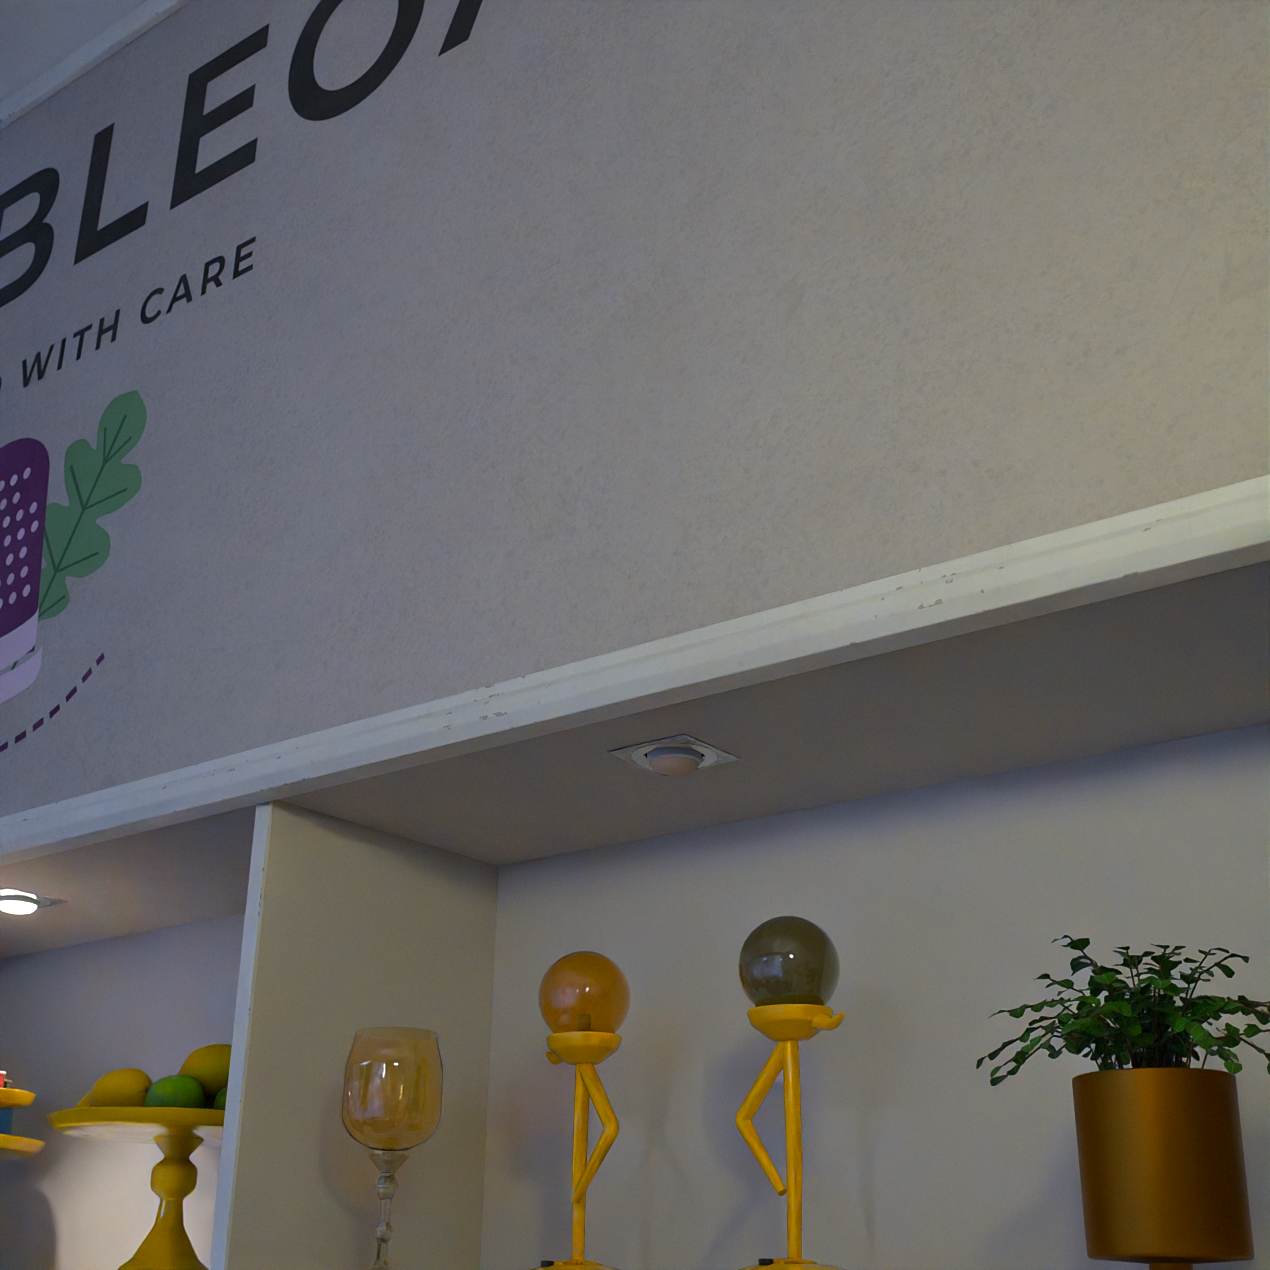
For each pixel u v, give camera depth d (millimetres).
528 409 1591
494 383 1634
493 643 1522
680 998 1724
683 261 1521
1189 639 1261
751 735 1487
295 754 1618
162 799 1730
